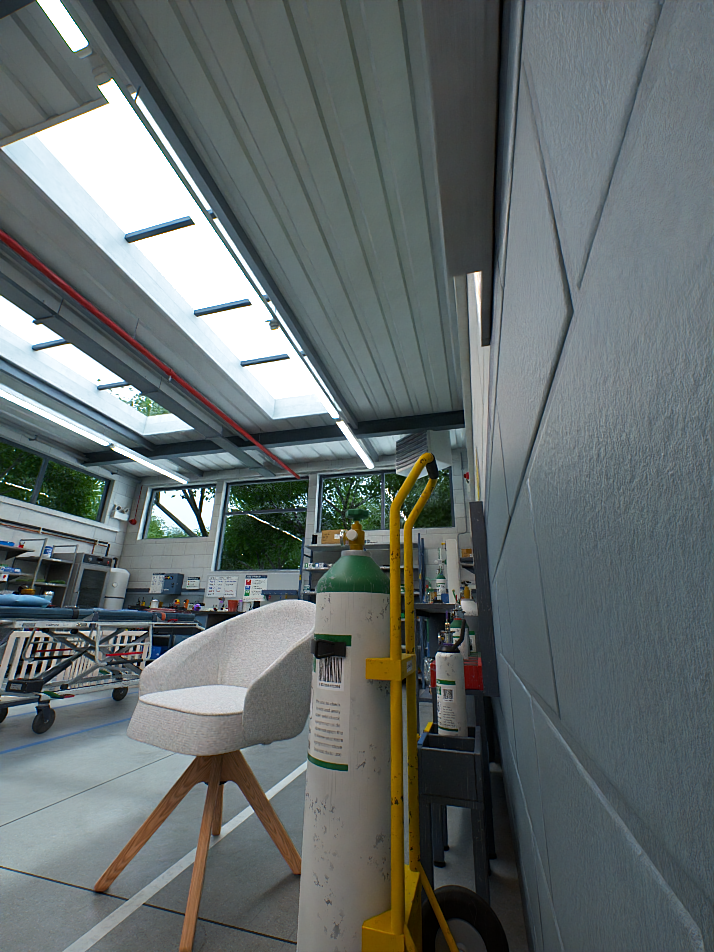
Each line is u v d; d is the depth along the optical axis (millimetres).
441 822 1365
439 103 382
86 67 2037
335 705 869
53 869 1262
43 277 3173
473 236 512
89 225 2947
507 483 592
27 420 5761
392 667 852
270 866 1306
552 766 377
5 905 1101
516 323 385
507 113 337
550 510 293
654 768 142
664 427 116
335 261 3124
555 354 240
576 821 286
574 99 172
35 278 3352
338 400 4827
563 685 295
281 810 1693
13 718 3076
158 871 1266
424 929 877
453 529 5929
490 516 1233
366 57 1993
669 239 106
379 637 929
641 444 133
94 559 6246
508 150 347
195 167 2372
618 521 159
